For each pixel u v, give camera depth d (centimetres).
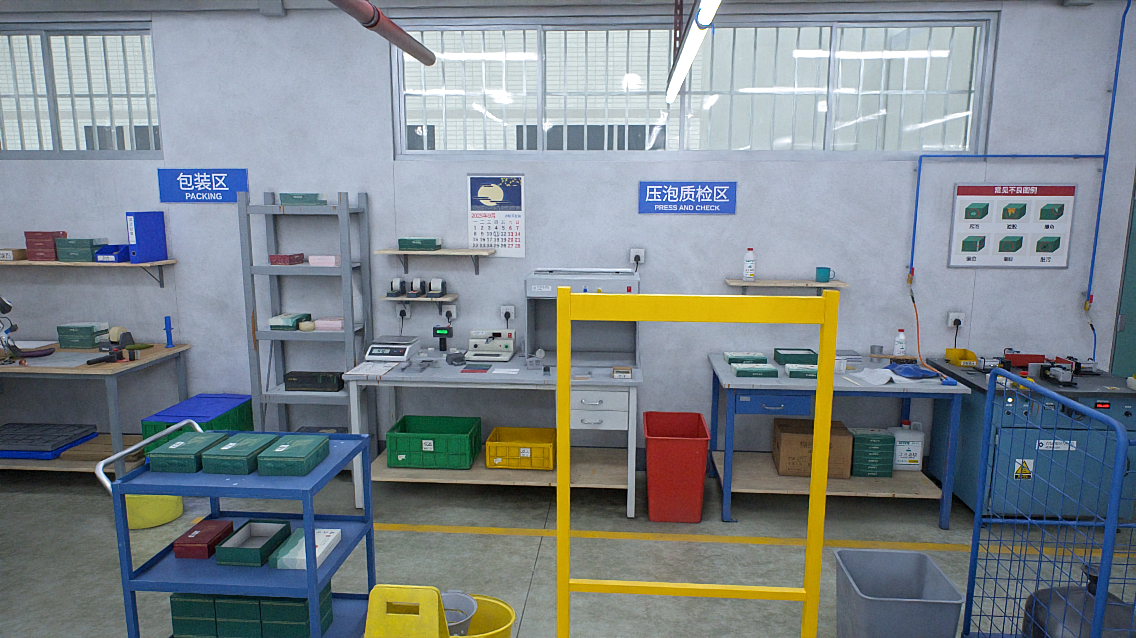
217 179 461.7
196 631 255.1
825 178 436.4
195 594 254.7
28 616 307.1
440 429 459.5
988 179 430.0
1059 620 212.6
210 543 255.9
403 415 480.5
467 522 398.6
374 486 447.8
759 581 338.4
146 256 452.1
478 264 459.4
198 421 423.8
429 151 454.8
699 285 452.5
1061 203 428.8
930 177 432.1
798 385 382.1
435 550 366.6
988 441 256.1
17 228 477.1
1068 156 420.4
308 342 476.5
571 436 474.9
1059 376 382.2
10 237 478.5
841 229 440.8
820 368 217.8
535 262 457.2
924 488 403.3
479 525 395.0
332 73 446.1
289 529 268.9
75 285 481.0
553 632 297.7
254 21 444.0
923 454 460.7
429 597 214.8
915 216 432.0
